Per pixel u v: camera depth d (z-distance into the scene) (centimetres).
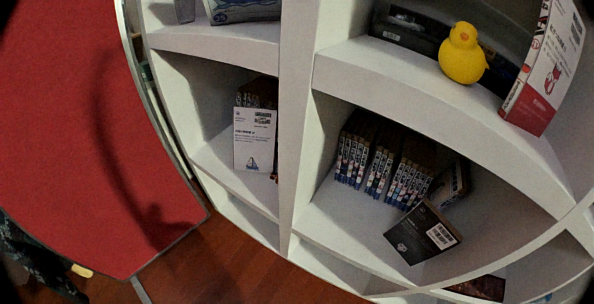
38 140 12.8
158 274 55.9
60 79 14.5
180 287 54.7
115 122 30.1
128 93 30.0
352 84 14.4
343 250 38.0
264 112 45.2
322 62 14.5
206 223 77.7
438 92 11.9
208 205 84.3
